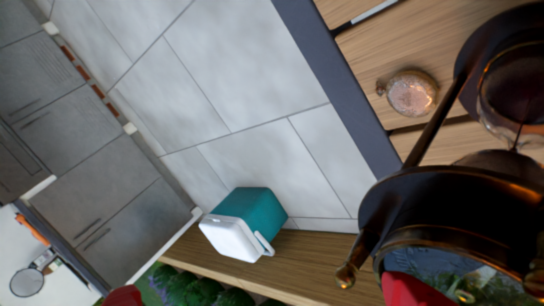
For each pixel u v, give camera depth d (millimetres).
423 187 98
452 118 253
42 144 2236
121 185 2491
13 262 2566
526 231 86
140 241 2516
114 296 81
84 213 2325
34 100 2243
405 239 95
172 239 2680
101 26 2014
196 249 2645
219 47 1502
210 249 2509
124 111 2577
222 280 2218
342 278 114
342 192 1595
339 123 1347
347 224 1725
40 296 2635
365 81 268
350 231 1747
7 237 2565
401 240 96
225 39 1448
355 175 1472
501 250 82
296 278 1703
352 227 1715
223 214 1959
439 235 90
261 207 1905
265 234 1905
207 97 1794
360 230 128
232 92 1640
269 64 1382
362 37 247
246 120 1709
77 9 2064
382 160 306
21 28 2256
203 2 1395
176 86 1914
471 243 85
